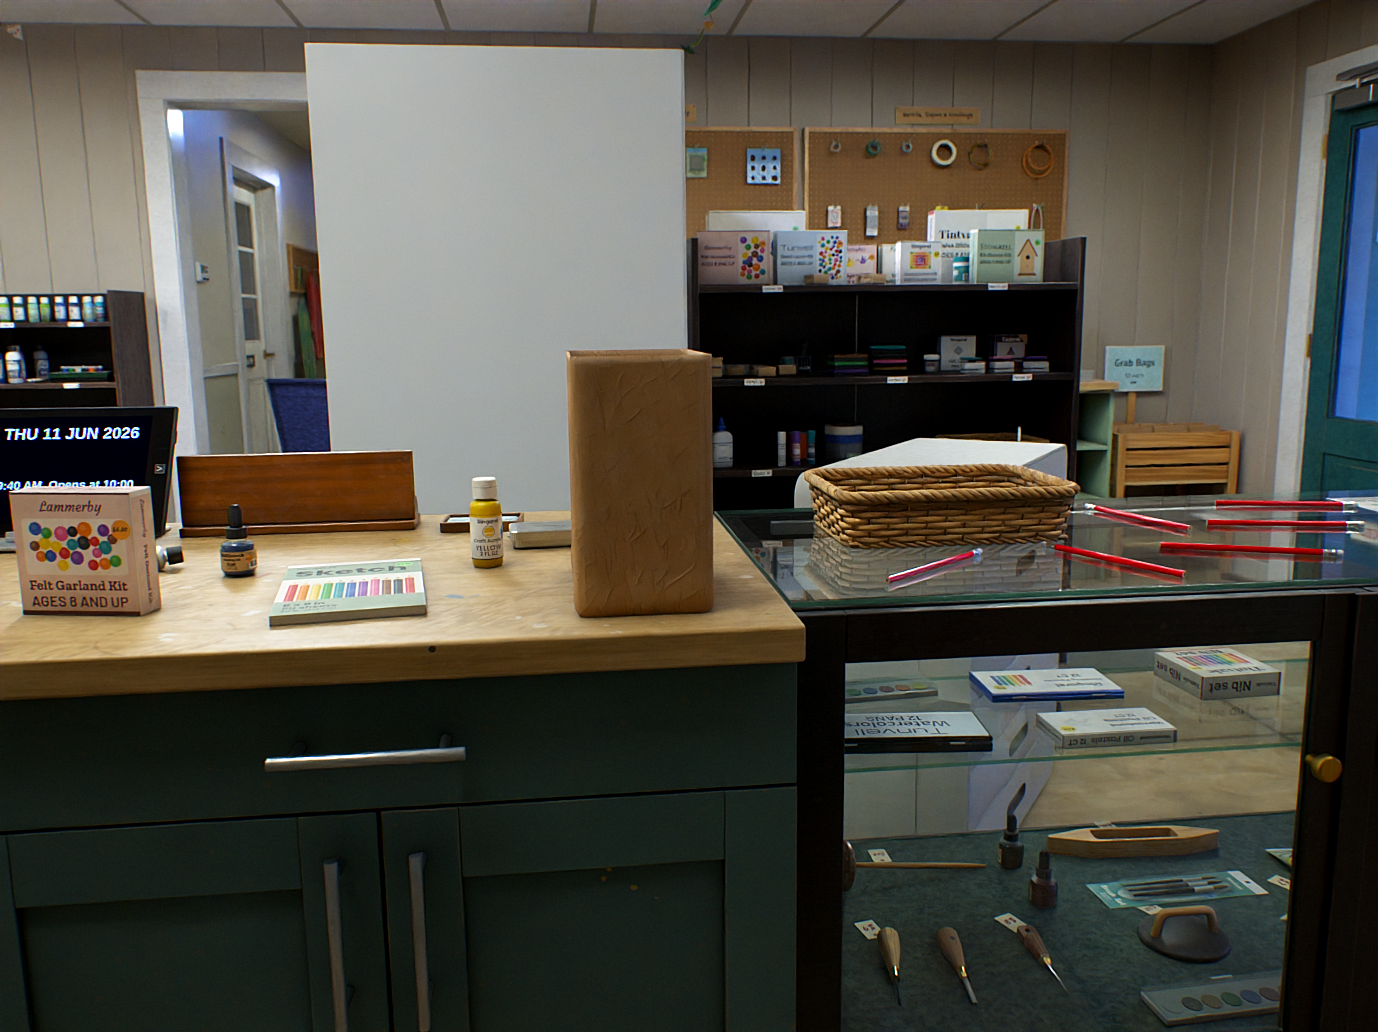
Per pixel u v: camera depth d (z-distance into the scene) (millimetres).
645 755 1034
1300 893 1179
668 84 2245
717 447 3107
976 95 5122
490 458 2325
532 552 1328
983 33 4952
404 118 2195
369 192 2210
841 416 3435
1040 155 5178
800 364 3269
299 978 1038
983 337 3448
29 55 4629
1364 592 1125
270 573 1233
